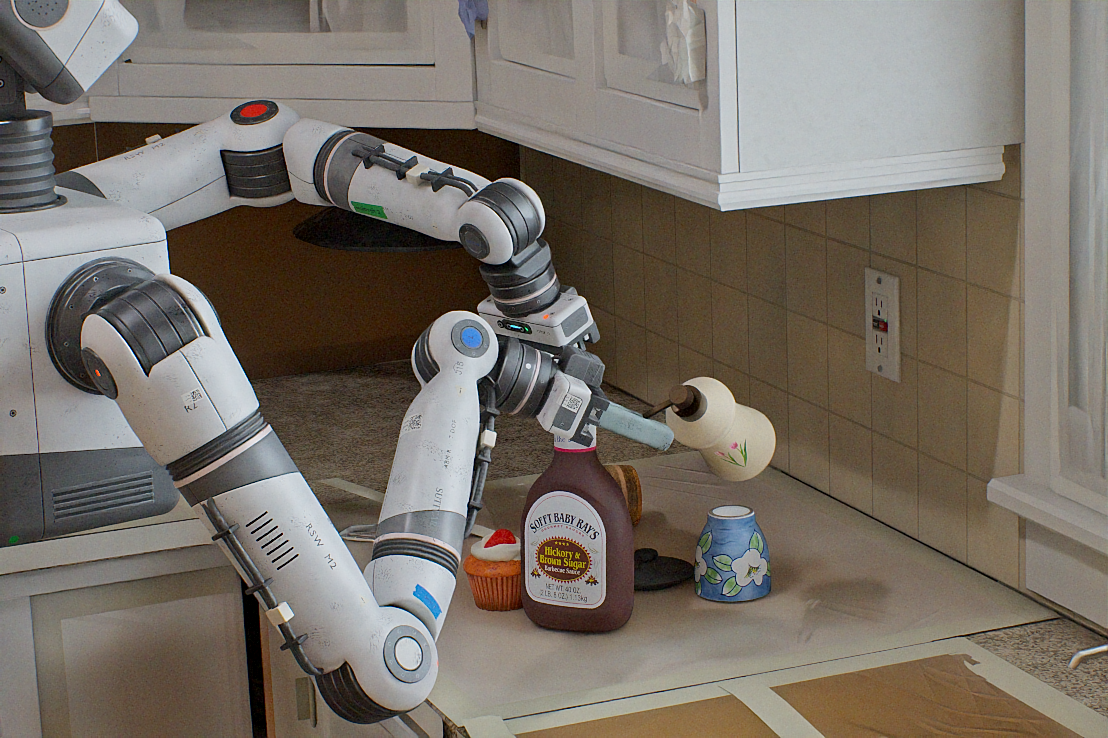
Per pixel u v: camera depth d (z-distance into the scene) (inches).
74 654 120.57
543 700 95.51
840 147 98.33
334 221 134.42
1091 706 93.02
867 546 112.02
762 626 102.55
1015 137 101.14
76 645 120.52
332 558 86.54
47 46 88.17
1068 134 97.07
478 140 148.31
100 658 121.08
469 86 118.55
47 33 88.08
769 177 97.28
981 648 99.08
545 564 102.27
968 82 99.87
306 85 121.67
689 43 96.11
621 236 138.03
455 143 147.82
